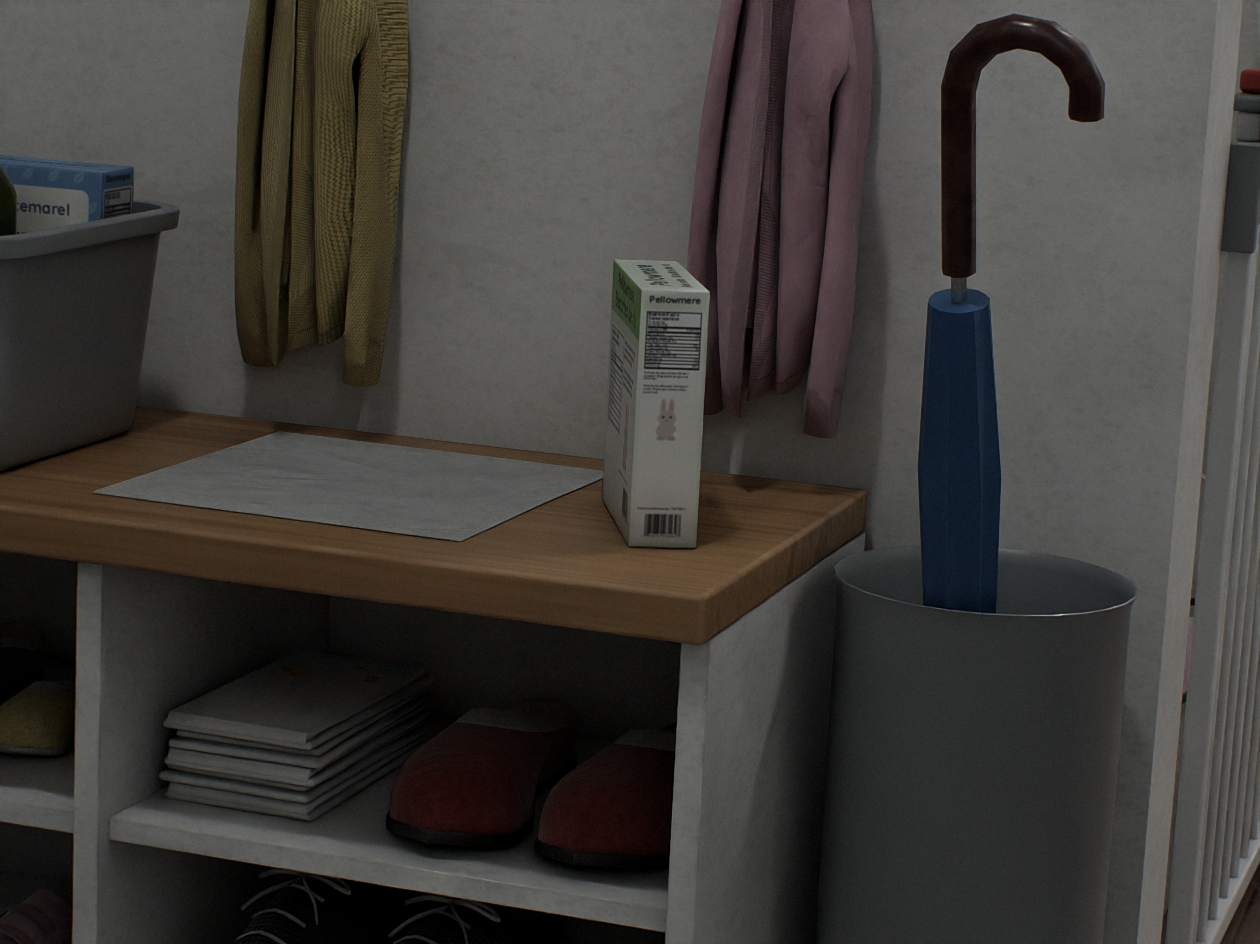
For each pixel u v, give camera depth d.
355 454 2.230
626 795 1.981
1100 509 2.165
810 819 2.150
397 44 2.255
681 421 1.958
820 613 2.113
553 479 2.175
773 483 2.206
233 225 2.356
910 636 1.991
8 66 2.398
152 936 2.131
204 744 2.079
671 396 1.954
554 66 2.246
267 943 2.097
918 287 2.182
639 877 1.982
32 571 2.443
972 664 1.978
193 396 2.393
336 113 2.216
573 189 2.258
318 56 2.206
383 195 2.231
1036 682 1.982
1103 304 2.140
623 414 2.017
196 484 2.095
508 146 2.269
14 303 2.068
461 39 2.267
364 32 2.185
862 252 2.192
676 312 1.943
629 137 2.236
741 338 2.117
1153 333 2.131
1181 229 2.113
